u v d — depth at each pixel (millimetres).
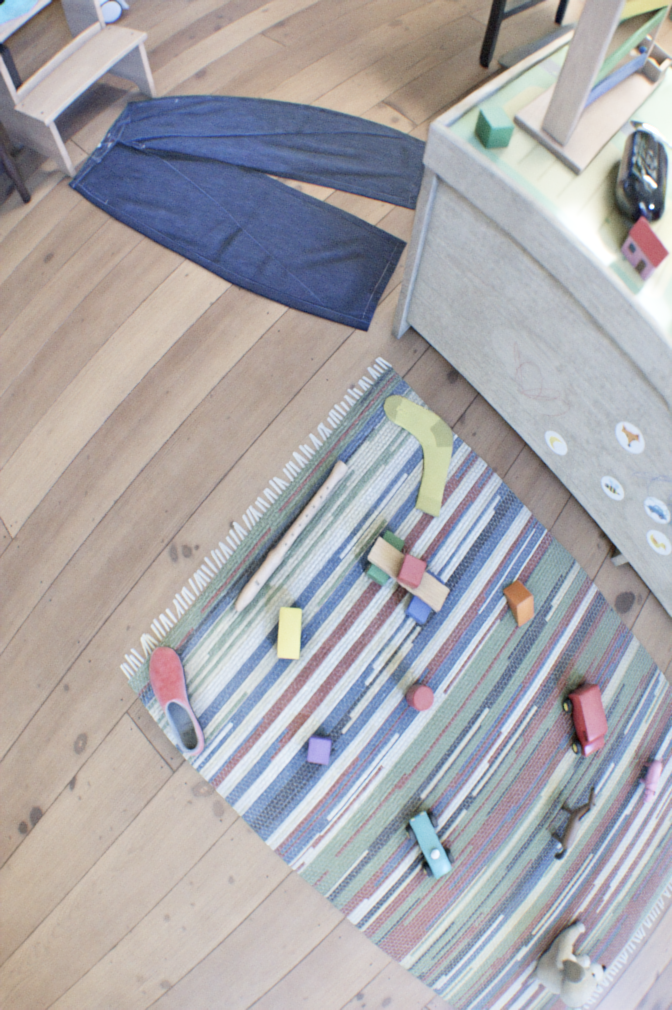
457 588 1014
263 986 821
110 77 1384
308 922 862
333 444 1075
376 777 930
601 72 514
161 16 1482
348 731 949
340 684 970
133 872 873
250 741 942
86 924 834
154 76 1374
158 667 934
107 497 1049
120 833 892
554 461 988
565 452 937
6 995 756
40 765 915
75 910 841
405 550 1029
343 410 1099
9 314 1155
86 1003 779
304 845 896
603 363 708
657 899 842
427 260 888
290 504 1046
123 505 1046
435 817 885
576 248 588
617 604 1014
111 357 1123
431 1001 813
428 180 720
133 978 809
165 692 910
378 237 1199
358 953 845
